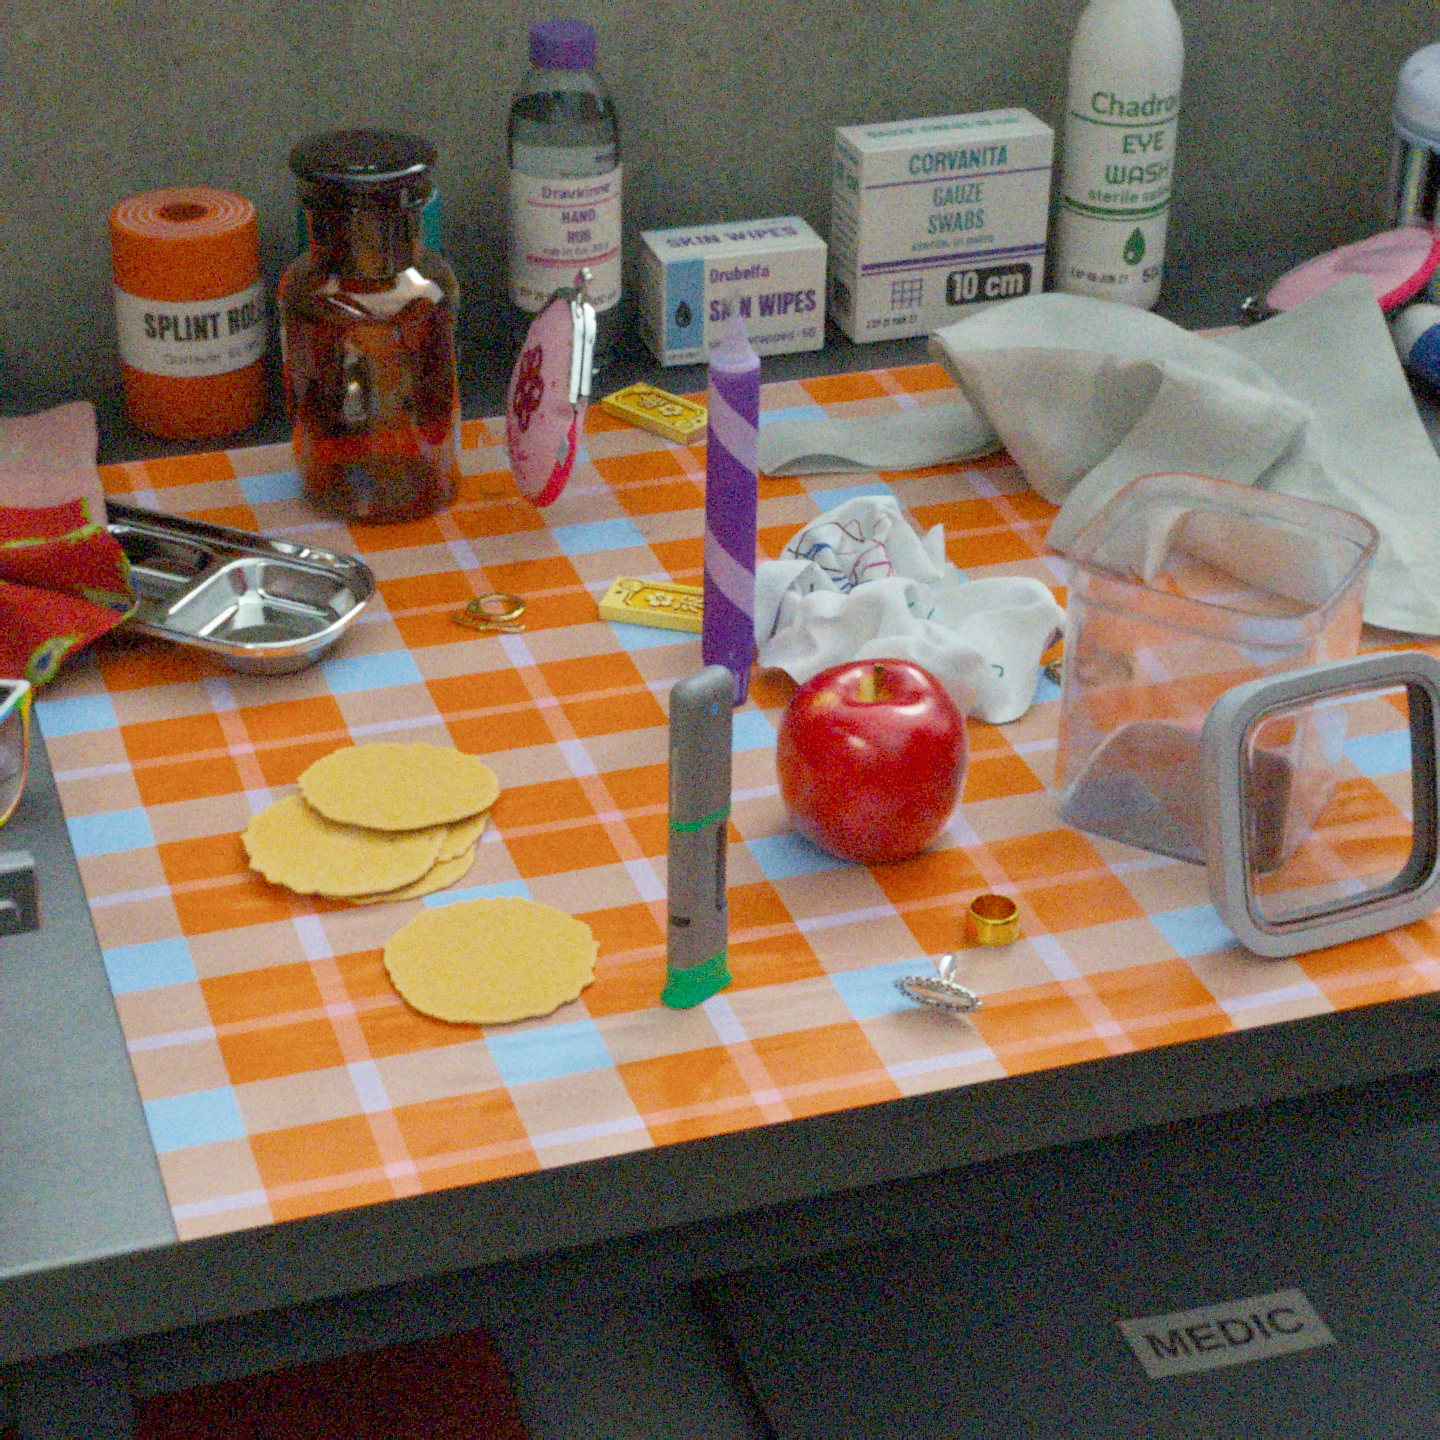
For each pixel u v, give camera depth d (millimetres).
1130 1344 1584
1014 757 1254
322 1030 1079
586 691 1294
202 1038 1074
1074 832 1204
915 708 1151
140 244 1457
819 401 1560
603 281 1551
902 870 1178
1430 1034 1129
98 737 1253
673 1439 1571
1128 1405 1543
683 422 1516
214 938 1128
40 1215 990
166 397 1496
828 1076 1062
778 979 1112
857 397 1565
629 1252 1083
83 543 1300
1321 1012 1101
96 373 1601
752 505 1236
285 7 1535
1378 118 1787
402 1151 1021
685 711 1033
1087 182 1628
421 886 1157
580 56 1496
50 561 1306
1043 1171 1132
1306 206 1802
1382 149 1799
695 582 1383
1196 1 1707
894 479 1481
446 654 1320
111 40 1514
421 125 1591
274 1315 1042
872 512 1346
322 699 1284
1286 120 1767
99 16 1506
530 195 1522
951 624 1337
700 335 1590
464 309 1653
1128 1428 1527
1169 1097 1100
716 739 1048
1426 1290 1629
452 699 1286
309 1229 997
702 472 1484
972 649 1274
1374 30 1756
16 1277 967
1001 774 1242
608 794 1222
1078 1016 1096
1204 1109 1109
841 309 1637
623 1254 1082
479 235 1634
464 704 1282
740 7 1617
